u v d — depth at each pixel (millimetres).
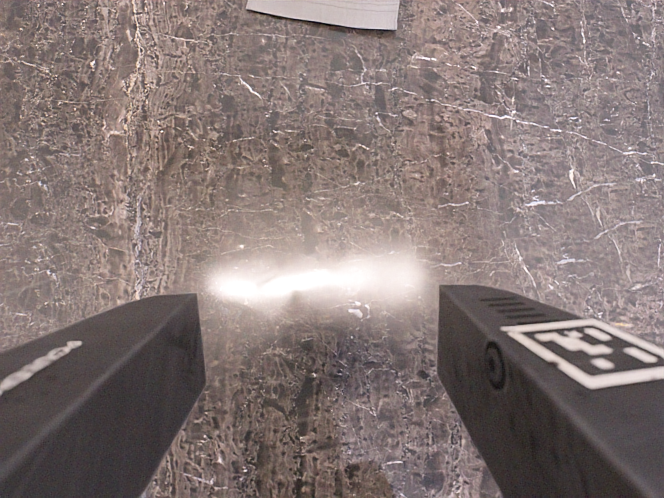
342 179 271
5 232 265
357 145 273
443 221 269
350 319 262
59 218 266
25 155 270
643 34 284
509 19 283
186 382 86
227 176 270
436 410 257
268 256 265
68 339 69
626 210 271
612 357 57
